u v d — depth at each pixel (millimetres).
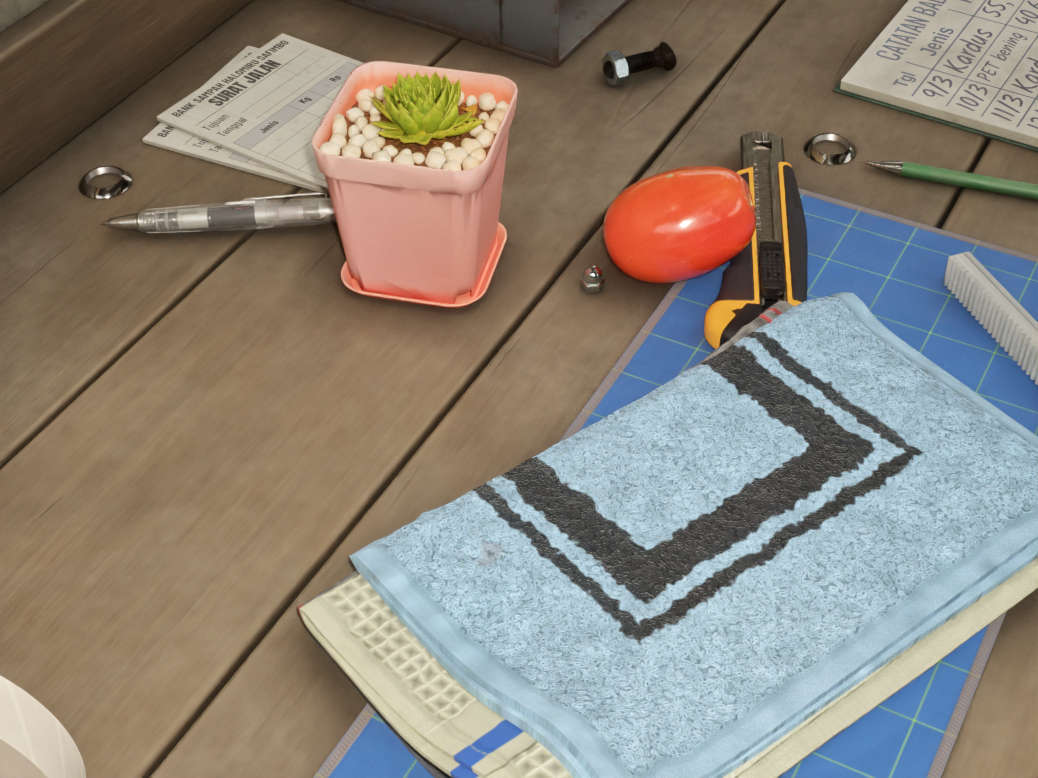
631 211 729
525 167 827
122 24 855
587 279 746
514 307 744
